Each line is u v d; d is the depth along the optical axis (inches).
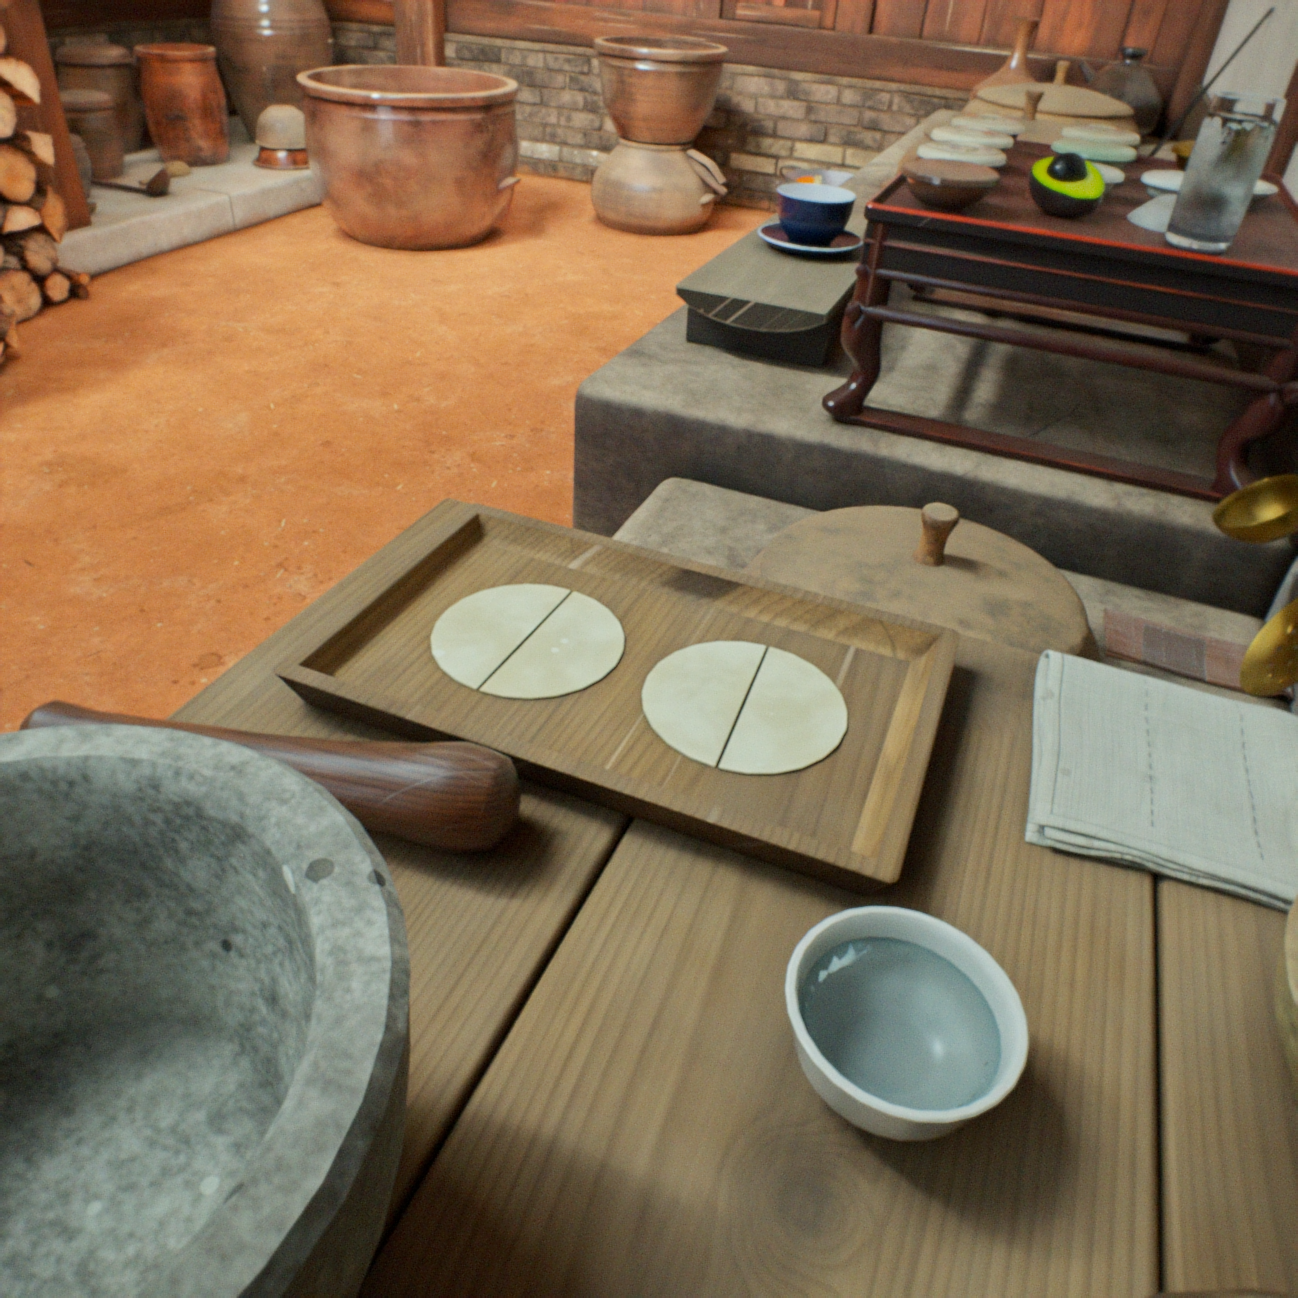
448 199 119.20
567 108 157.92
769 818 14.98
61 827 9.40
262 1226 5.97
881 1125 10.43
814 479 45.72
